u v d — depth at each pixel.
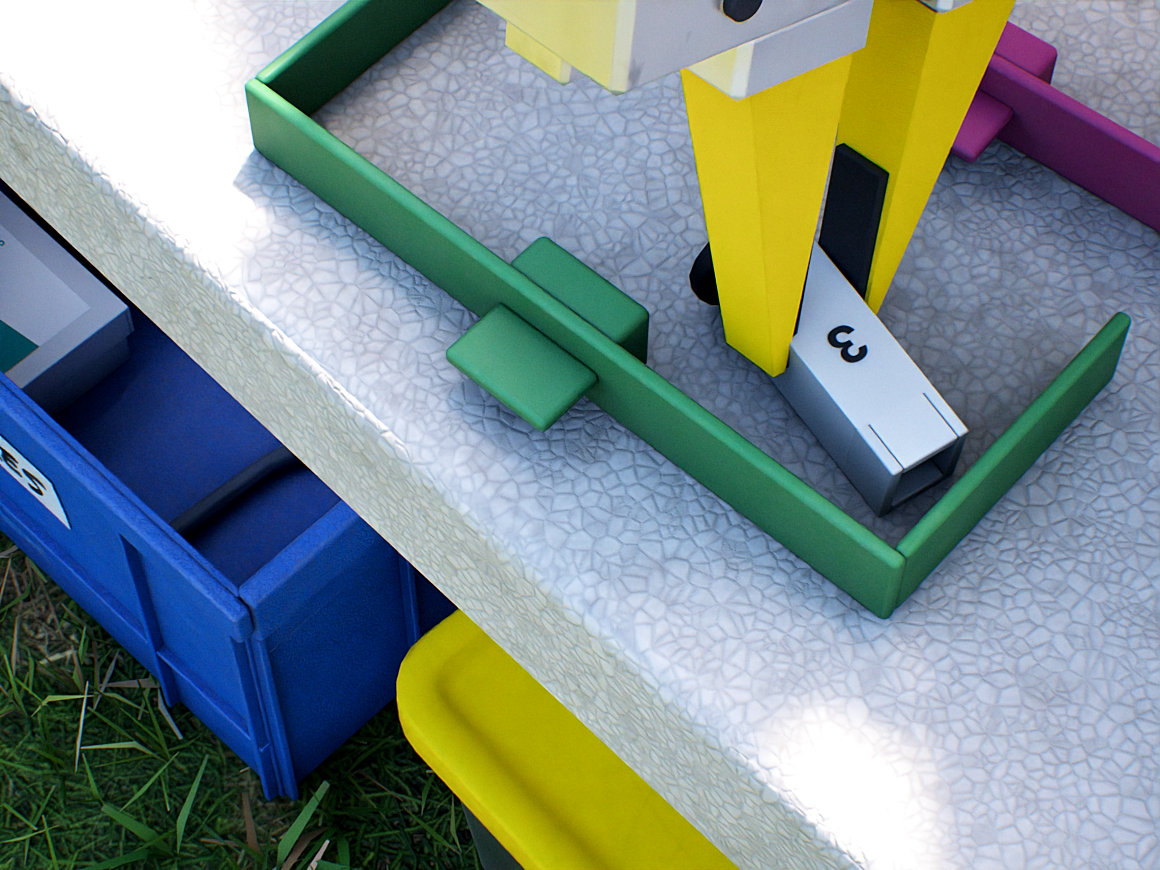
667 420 0.408
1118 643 0.400
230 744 1.193
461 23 0.468
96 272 1.341
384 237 0.438
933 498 0.414
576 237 0.442
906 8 0.386
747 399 0.425
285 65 0.441
